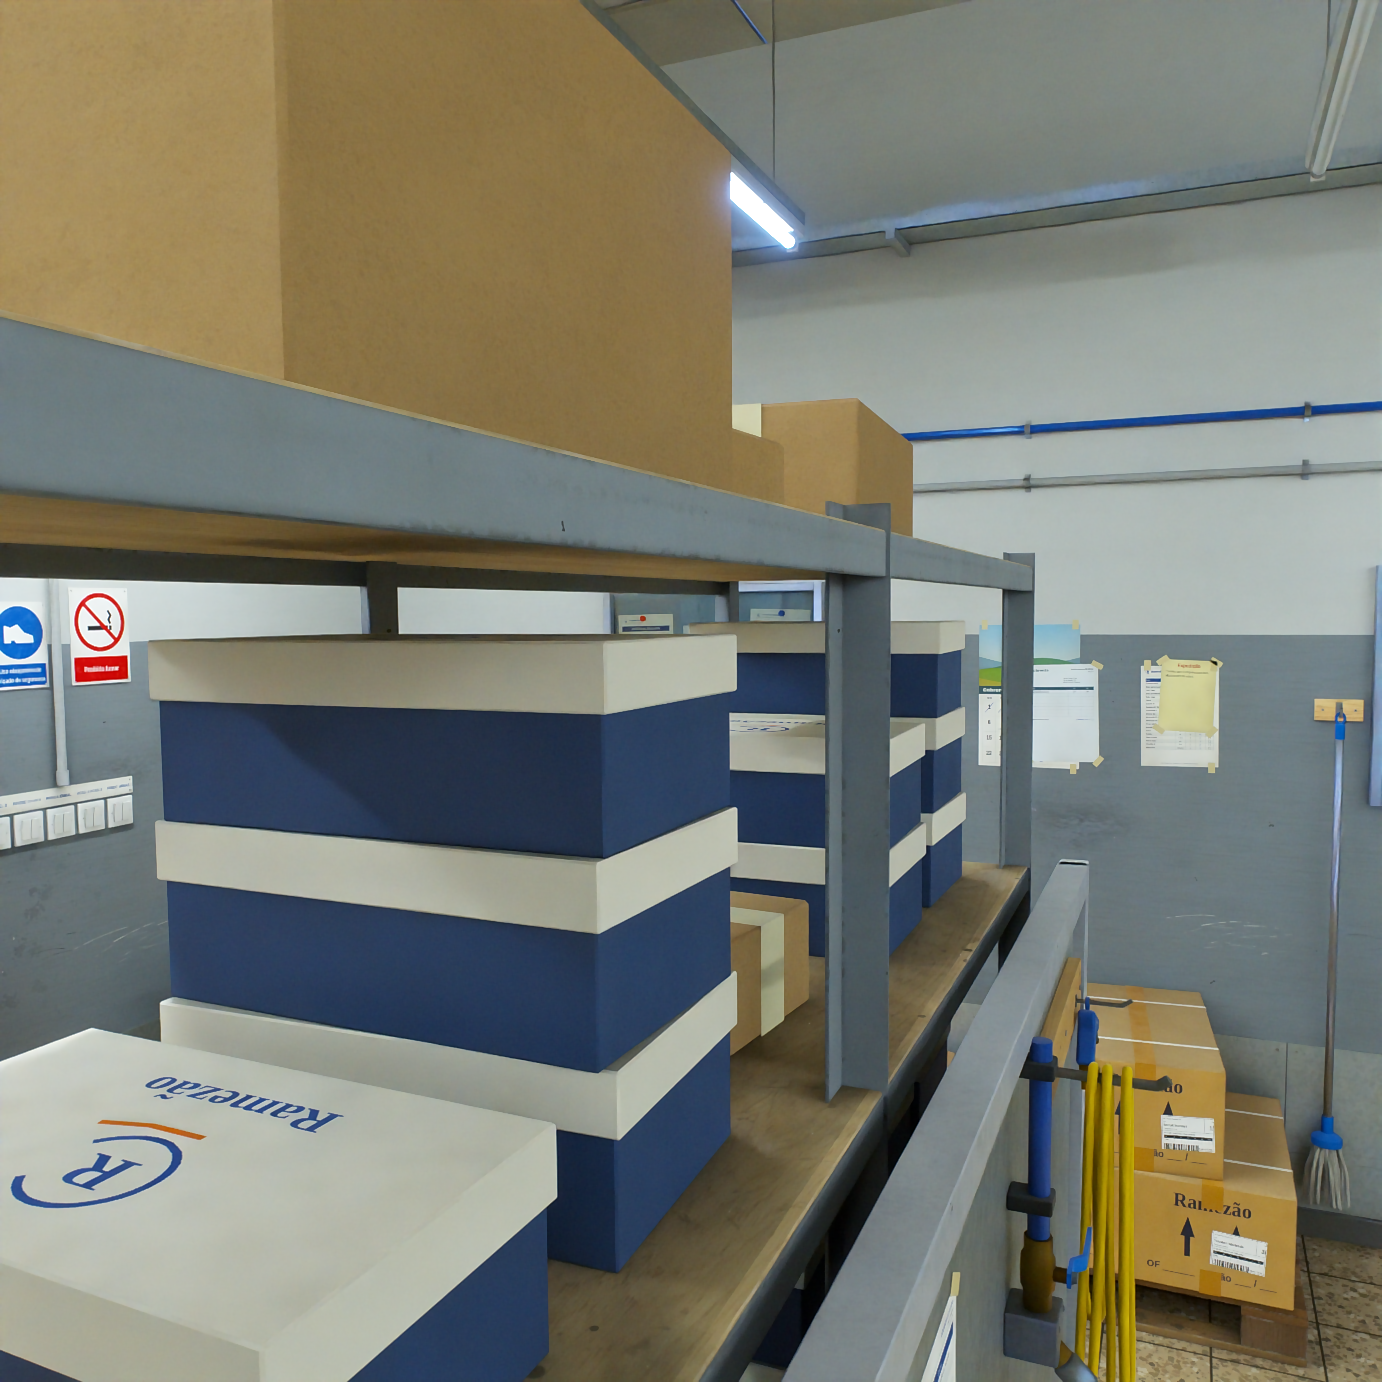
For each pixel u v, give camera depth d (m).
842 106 3.707
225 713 0.753
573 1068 0.661
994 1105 0.890
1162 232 3.368
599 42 0.631
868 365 3.731
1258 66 3.244
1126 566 3.469
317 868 0.725
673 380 0.731
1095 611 3.512
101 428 0.251
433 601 4.451
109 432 0.253
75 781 3.375
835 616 0.890
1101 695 3.522
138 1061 0.678
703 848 0.768
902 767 1.294
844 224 3.555
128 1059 0.682
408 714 0.696
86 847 3.414
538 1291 0.588
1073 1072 1.301
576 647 0.643
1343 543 3.243
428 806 0.695
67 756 3.349
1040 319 3.516
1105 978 3.574
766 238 3.655
